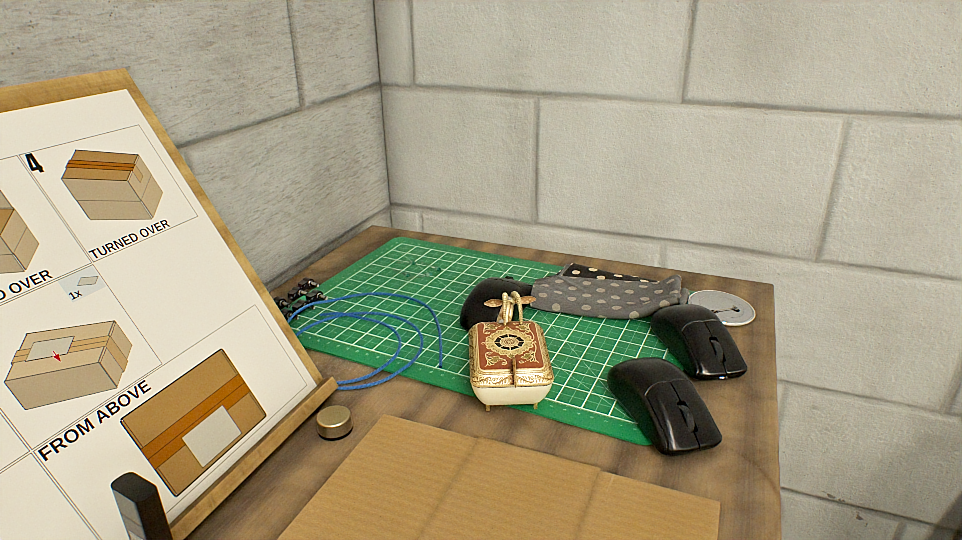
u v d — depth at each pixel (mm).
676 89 845
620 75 863
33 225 429
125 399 440
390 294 767
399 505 462
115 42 572
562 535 436
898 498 960
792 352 930
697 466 505
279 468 508
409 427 541
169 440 455
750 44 789
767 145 829
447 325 704
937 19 711
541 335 603
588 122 905
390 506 461
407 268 840
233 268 549
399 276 818
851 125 786
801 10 755
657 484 488
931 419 893
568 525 444
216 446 483
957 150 754
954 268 806
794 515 1041
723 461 510
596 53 863
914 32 723
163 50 620
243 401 514
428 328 699
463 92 961
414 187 1059
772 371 623
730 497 476
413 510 457
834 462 975
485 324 612
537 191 979
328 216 919
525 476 487
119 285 463
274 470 506
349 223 974
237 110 722
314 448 529
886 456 940
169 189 523
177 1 626
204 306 514
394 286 792
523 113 936
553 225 993
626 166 910
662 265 954
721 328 630
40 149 449
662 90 851
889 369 887
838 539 1028
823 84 777
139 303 471
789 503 1035
